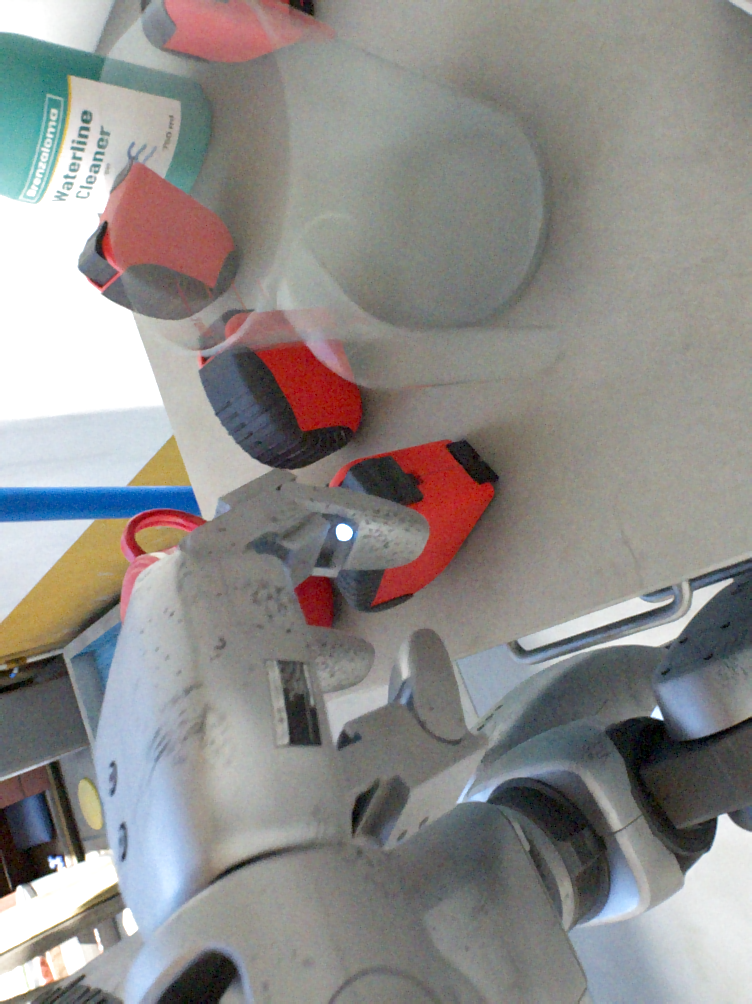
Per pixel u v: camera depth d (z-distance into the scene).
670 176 0.287
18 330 0.896
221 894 0.136
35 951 1.814
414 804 0.196
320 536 0.230
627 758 0.498
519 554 0.364
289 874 0.137
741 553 0.290
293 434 0.386
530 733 0.645
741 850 1.210
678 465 0.302
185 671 0.163
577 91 0.309
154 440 1.375
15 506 0.701
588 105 0.306
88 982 0.311
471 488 0.353
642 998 1.385
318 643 0.274
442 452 0.365
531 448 0.350
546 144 0.322
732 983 1.254
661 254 0.294
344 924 0.132
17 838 3.626
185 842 0.149
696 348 0.290
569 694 0.698
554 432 0.340
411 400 0.400
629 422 0.314
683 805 0.476
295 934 0.129
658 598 0.604
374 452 0.425
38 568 1.876
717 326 0.283
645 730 0.519
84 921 1.898
